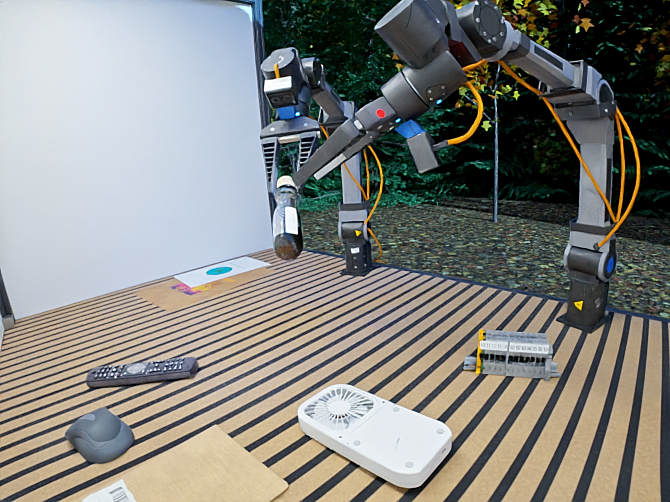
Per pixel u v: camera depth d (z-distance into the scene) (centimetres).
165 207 109.3
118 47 90.8
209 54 111.1
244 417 45.6
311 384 52.3
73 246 91.2
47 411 45.4
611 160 51.5
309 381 53.1
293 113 54.2
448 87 35.6
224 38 113.6
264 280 101.9
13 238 79.4
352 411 41.9
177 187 111.1
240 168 126.1
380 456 33.8
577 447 33.2
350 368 55.7
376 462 33.3
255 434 42.3
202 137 114.5
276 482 34.3
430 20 31.7
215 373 56.6
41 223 84.3
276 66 52.1
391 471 31.9
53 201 85.9
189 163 112.8
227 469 36.2
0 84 71.3
